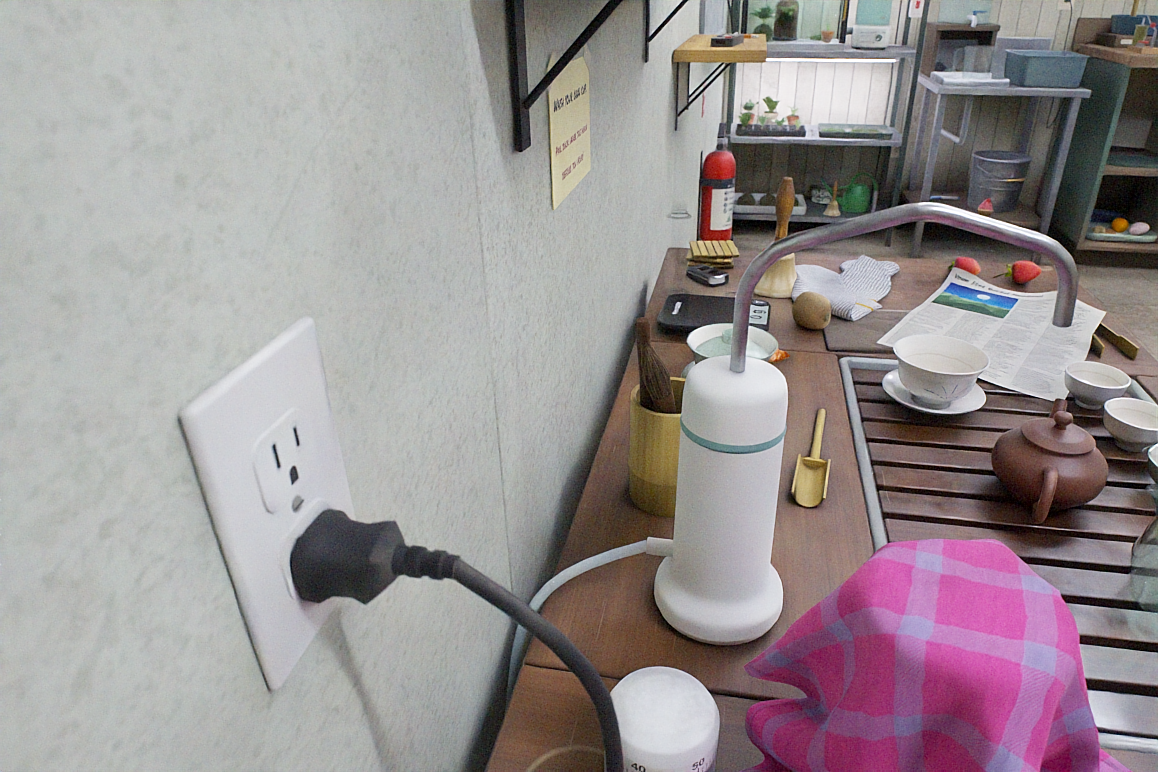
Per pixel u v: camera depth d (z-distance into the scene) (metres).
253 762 0.258
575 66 0.637
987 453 0.719
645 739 0.380
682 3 0.986
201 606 0.226
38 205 0.161
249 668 0.252
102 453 0.185
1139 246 3.233
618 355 1.022
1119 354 0.879
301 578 0.259
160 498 0.206
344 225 0.292
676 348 0.922
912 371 0.762
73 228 0.171
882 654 0.322
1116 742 0.433
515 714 0.465
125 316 0.189
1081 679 0.311
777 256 0.414
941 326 0.955
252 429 0.236
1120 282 3.154
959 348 0.801
